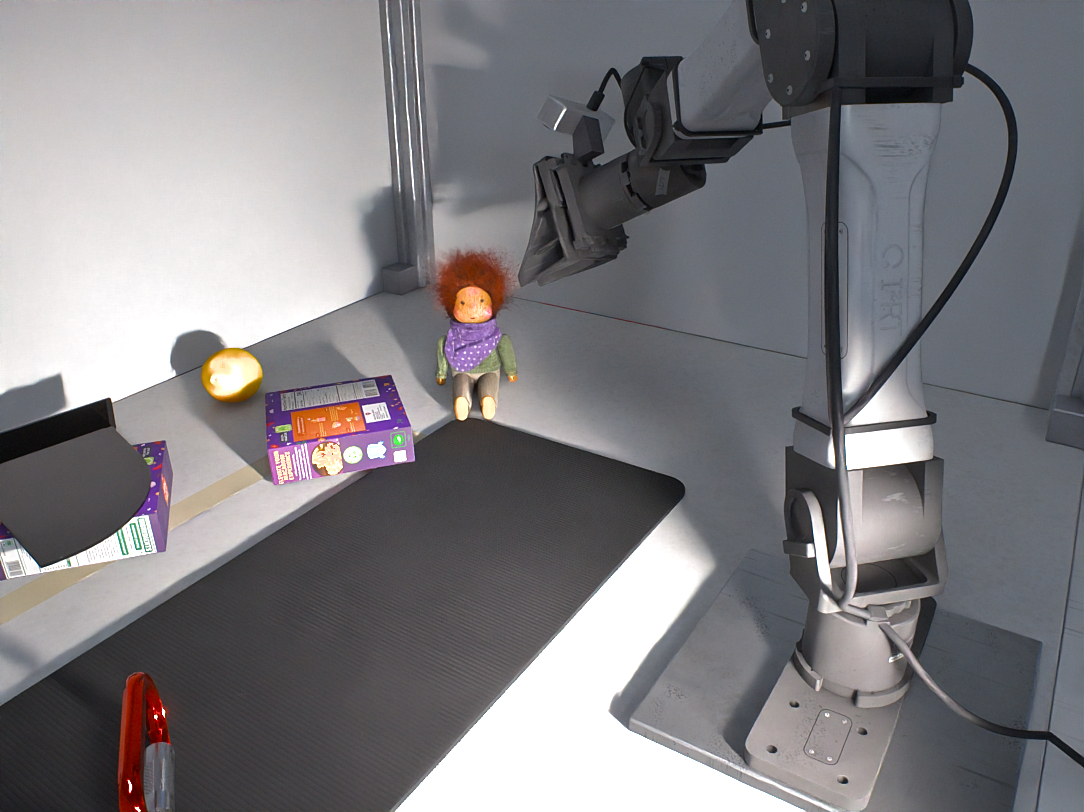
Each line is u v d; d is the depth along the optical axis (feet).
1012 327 2.928
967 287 2.961
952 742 1.620
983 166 2.794
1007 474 2.576
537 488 2.510
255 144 3.352
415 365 3.362
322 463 2.564
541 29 3.481
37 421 2.455
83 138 2.773
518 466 2.625
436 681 1.818
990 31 2.641
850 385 1.534
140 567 2.206
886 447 1.556
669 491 2.488
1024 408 2.972
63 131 2.712
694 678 1.786
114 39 2.780
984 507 2.416
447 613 2.016
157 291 3.138
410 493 2.492
